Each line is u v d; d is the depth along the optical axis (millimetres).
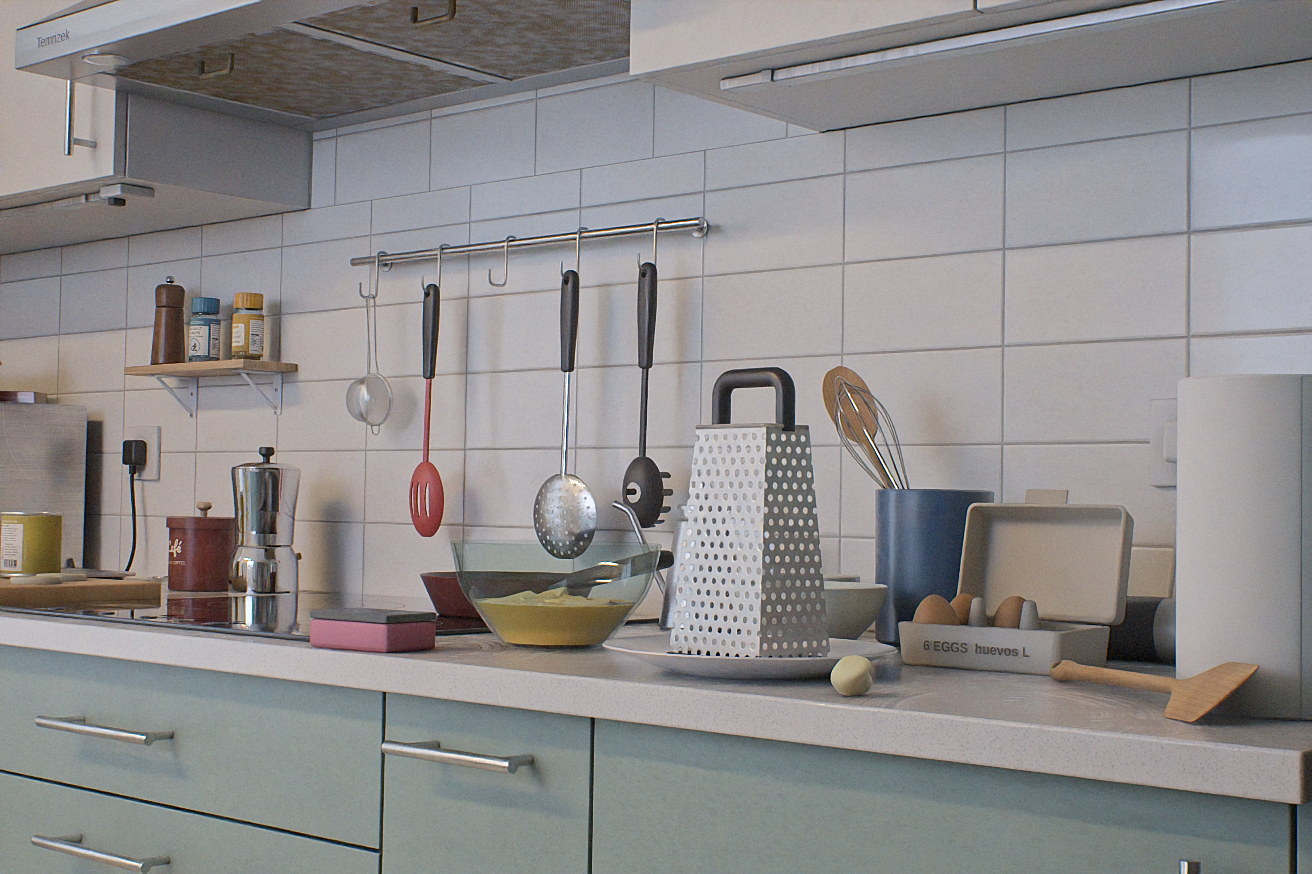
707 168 2109
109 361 2920
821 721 1225
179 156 2427
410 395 2436
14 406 2791
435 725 1536
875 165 1954
